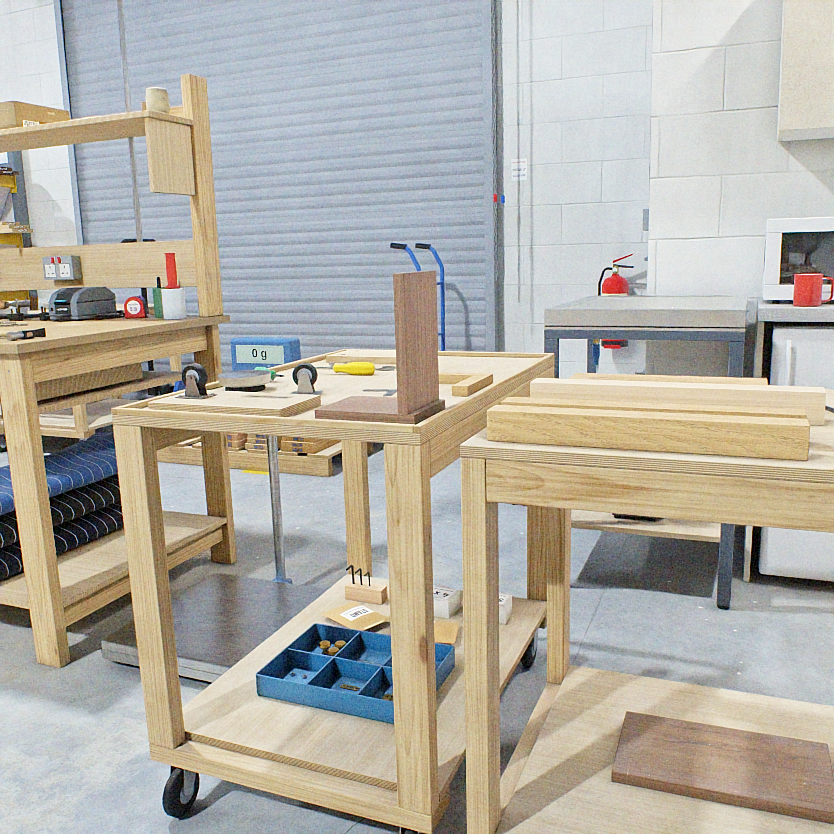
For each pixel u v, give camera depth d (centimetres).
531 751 150.7
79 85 559.7
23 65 578.2
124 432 142.9
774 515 98.9
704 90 288.8
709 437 103.2
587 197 446.7
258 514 347.6
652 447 106.3
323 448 413.1
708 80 287.7
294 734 155.3
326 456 401.4
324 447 414.0
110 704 200.0
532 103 447.9
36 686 209.3
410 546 125.2
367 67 476.6
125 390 249.2
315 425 127.4
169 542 263.3
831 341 237.0
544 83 443.4
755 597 250.6
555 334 245.9
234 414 133.9
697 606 245.7
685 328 231.1
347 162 491.9
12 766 175.5
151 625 149.7
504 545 302.4
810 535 249.9
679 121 294.1
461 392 151.3
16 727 190.6
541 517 207.8
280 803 161.8
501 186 463.7
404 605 127.7
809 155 280.2
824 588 255.3
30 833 154.3
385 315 500.5
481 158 460.5
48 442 500.9
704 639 224.8
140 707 198.4
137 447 142.4
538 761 144.8
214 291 272.4
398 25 465.5
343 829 153.9
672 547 295.1
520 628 196.8
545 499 109.9
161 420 139.2
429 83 464.1
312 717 161.0
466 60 453.2
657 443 105.9
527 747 152.0
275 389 165.9
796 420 101.7
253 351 243.5
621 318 237.5
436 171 471.7
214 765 150.7
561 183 450.6
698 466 101.3
